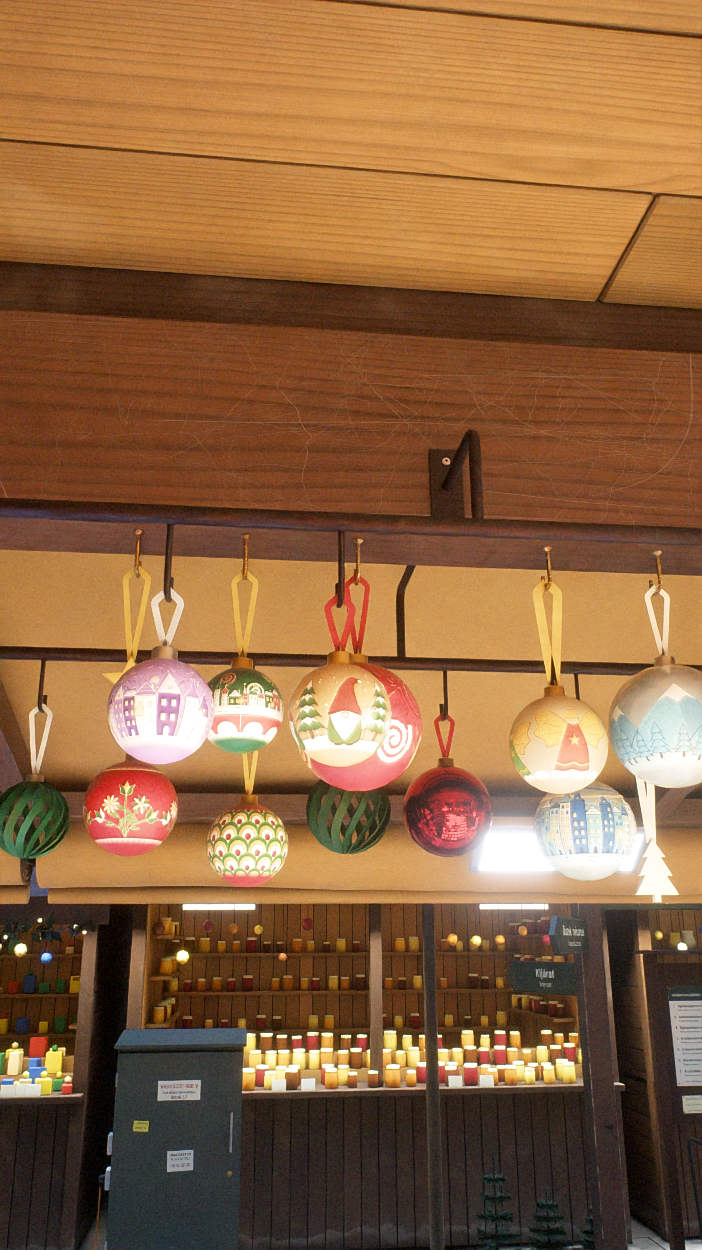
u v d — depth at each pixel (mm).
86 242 722
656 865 850
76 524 679
